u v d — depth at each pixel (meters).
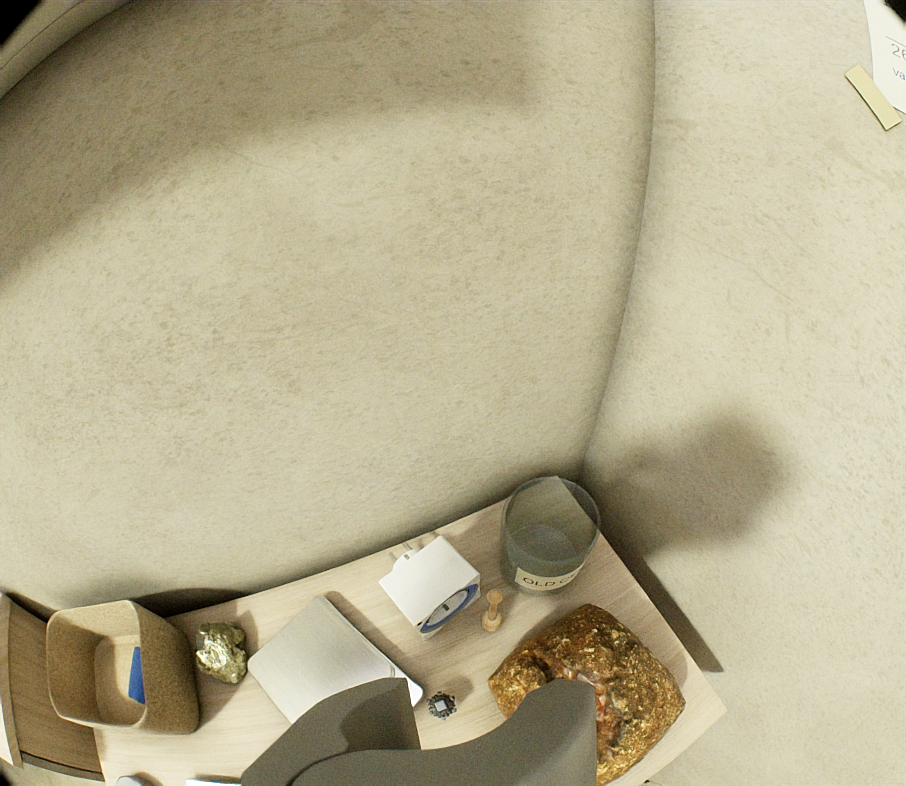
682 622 0.363
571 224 0.242
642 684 0.207
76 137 0.066
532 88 0.162
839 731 0.101
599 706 0.201
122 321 0.144
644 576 0.428
